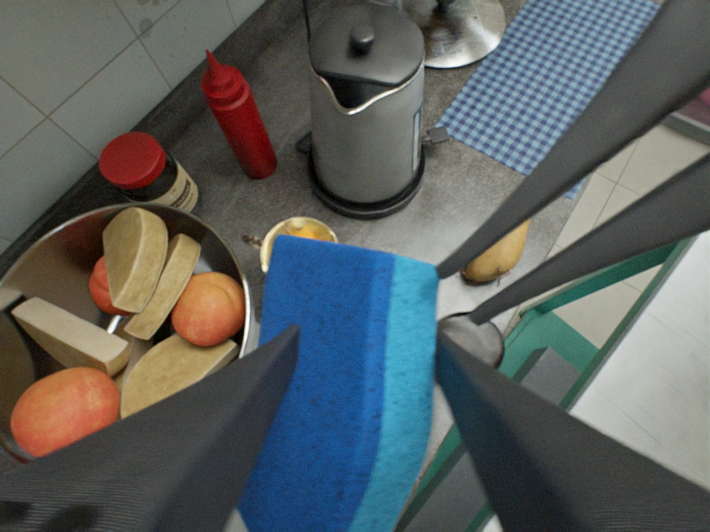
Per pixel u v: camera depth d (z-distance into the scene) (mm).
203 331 392
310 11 691
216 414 55
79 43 425
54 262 432
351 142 412
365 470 89
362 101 544
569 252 78
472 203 552
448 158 579
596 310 1391
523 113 601
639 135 70
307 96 626
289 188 569
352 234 541
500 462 57
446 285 512
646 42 66
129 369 426
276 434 117
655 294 571
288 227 459
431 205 553
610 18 664
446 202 554
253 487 122
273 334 130
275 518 109
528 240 530
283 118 612
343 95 520
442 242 533
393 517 104
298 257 125
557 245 1481
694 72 63
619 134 70
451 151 583
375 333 92
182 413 55
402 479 99
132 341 443
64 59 421
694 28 63
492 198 554
